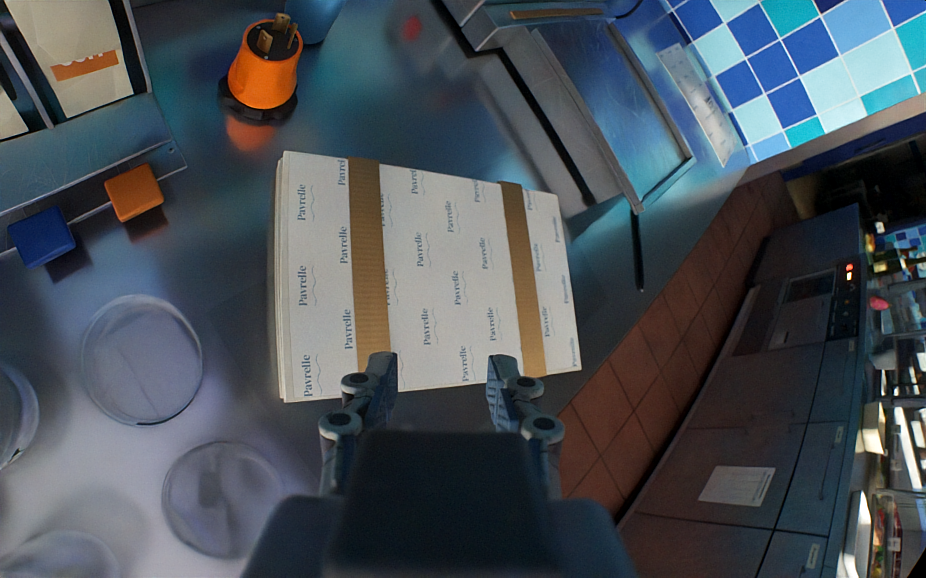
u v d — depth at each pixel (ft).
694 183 2.521
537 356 1.375
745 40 2.932
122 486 0.796
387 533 0.174
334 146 1.295
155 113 0.840
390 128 1.416
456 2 1.604
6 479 0.672
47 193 0.685
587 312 1.714
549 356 1.405
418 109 1.495
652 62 2.664
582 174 1.842
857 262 6.593
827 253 7.562
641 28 2.747
